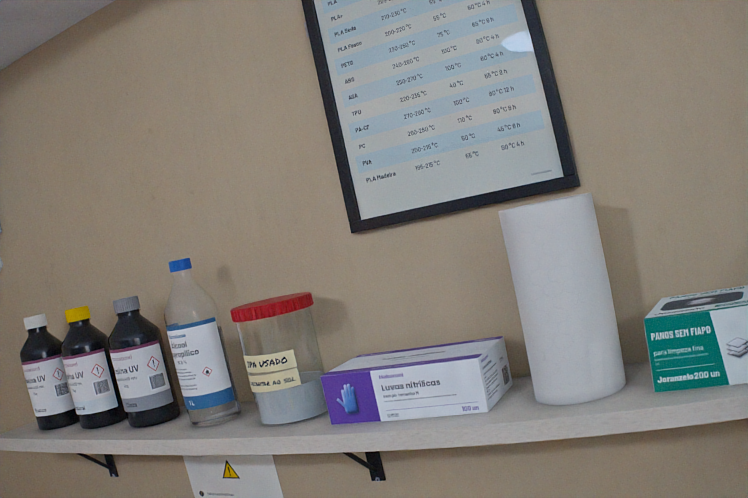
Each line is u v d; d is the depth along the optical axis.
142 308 1.284
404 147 1.002
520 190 0.927
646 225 0.876
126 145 1.251
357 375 0.909
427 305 1.028
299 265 1.116
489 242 0.974
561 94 0.902
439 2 0.948
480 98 0.943
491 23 0.921
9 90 1.398
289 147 1.095
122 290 1.302
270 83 1.096
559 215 0.778
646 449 0.911
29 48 1.334
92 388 1.187
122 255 1.290
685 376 0.733
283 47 1.077
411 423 0.867
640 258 0.885
